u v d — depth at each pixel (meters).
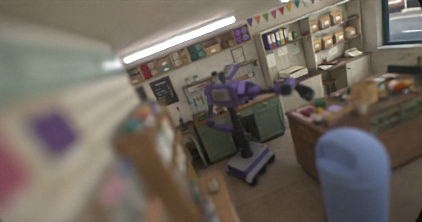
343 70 3.359
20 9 0.503
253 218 2.042
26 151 0.418
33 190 0.399
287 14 3.255
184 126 3.317
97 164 0.657
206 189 1.571
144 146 0.818
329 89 3.679
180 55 2.974
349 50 3.419
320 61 3.603
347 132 1.312
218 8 1.545
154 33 1.560
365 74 3.377
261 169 2.571
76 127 0.605
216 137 3.084
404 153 1.890
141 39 1.600
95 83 0.865
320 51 3.541
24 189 0.382
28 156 0.418
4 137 0.383
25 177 0.391
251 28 3.230
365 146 1.197
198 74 3.324
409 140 1.840
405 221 1.497
